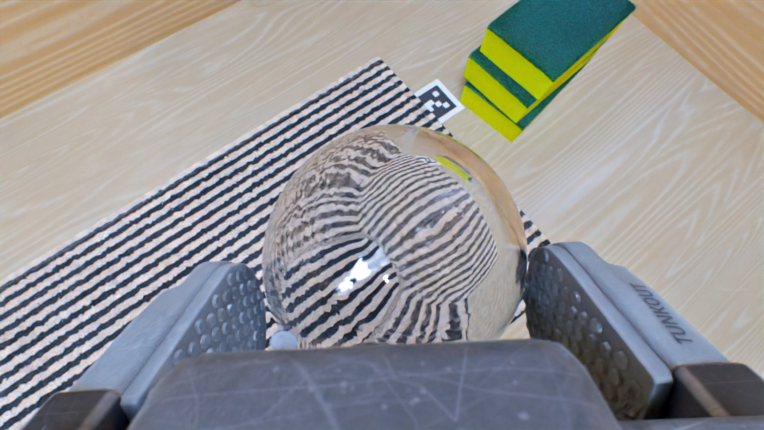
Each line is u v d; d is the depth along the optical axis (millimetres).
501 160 439
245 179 412
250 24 487
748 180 446
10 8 354
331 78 466
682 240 417
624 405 62
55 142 420
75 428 52
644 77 489
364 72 466
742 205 435
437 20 504
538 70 355
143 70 456
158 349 68
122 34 438
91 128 428
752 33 431
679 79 491
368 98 454
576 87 479
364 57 479
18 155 413
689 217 426
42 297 362
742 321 390
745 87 467
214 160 417
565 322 84
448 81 472
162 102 443
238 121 440
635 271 402
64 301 362
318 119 441
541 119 460
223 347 85
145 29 450
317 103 448
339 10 502
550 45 358
